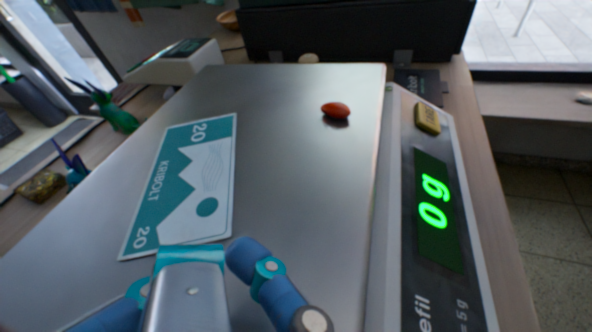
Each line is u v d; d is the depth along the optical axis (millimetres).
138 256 146
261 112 234
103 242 158
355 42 448
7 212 331
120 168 207
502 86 1104
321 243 137
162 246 57
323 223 145
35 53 2015
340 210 149
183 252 57
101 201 183
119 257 147
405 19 398
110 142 411
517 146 1265
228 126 224
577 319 864
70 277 144
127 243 153
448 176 215
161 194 178
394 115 237
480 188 255
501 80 1120
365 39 439
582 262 979
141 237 155
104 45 1649
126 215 171
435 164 216
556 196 1180
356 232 138
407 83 376
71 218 176
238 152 199
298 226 146
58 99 2364
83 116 2428
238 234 148
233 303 122
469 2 365
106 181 198
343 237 137
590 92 997
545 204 1161
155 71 422
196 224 156
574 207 1132
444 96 368
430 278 150
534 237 1068
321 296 119
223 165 189
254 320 116
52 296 138
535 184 1238
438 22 388
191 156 203
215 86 284
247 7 468
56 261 153
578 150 1184
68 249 158
